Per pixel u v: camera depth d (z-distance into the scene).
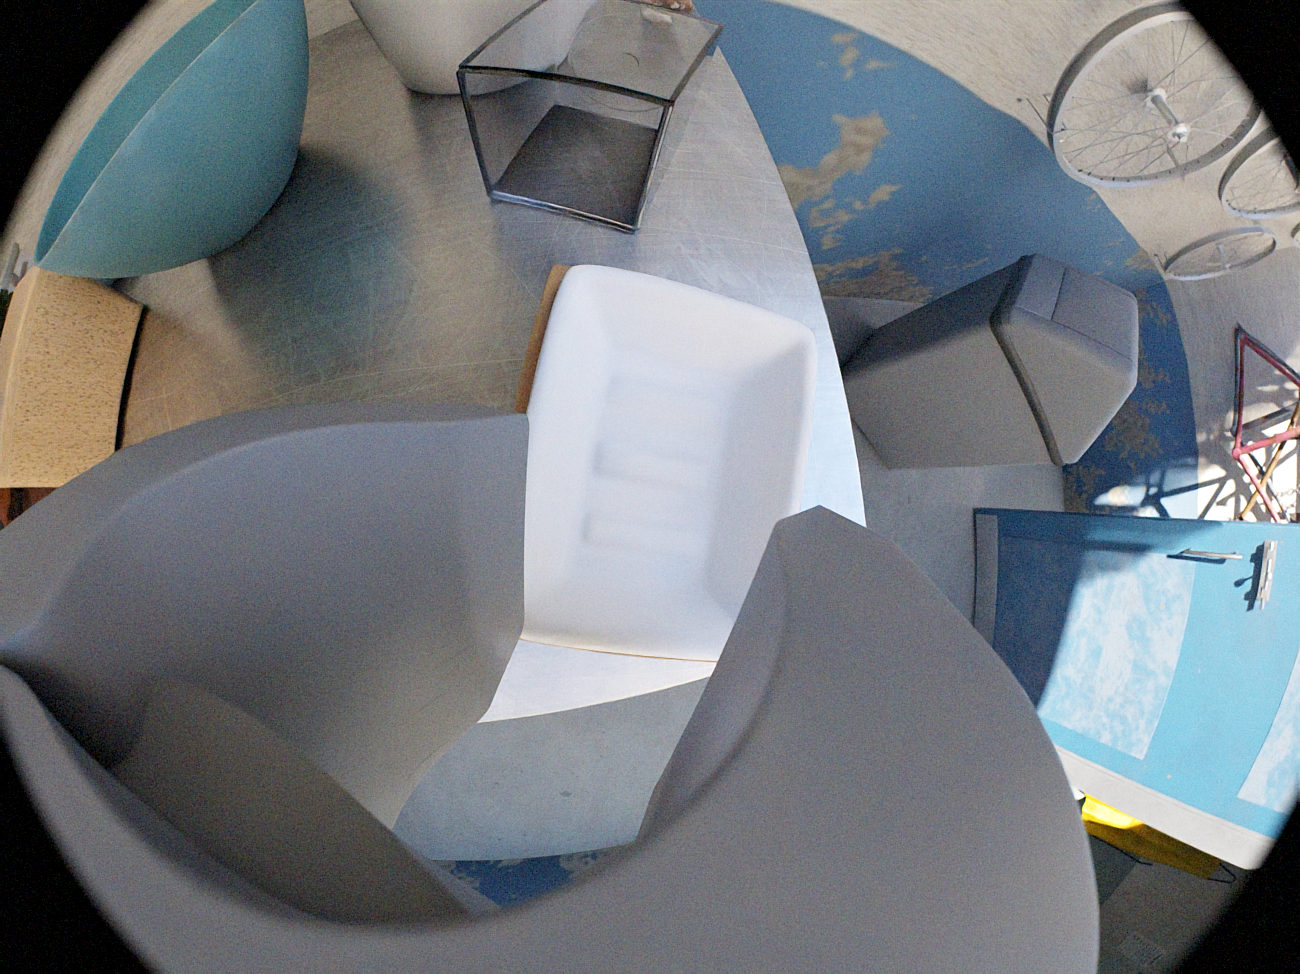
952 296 0.800
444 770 0.909
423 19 0.072
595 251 0.156
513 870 0.882
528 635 0.104
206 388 0.113
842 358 1.150
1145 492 0.959
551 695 0.153
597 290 0.112
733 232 0.168
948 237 0.723
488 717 0.147
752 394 0.138
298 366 0.128
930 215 0.633
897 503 1.195
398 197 0.135
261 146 0.070
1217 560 0.307
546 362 0.105
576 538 0.133
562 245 0.153
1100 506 1.240
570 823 0.983
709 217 0.166
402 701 0.054
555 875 0.873
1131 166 0.225
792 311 0.174
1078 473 1.365
